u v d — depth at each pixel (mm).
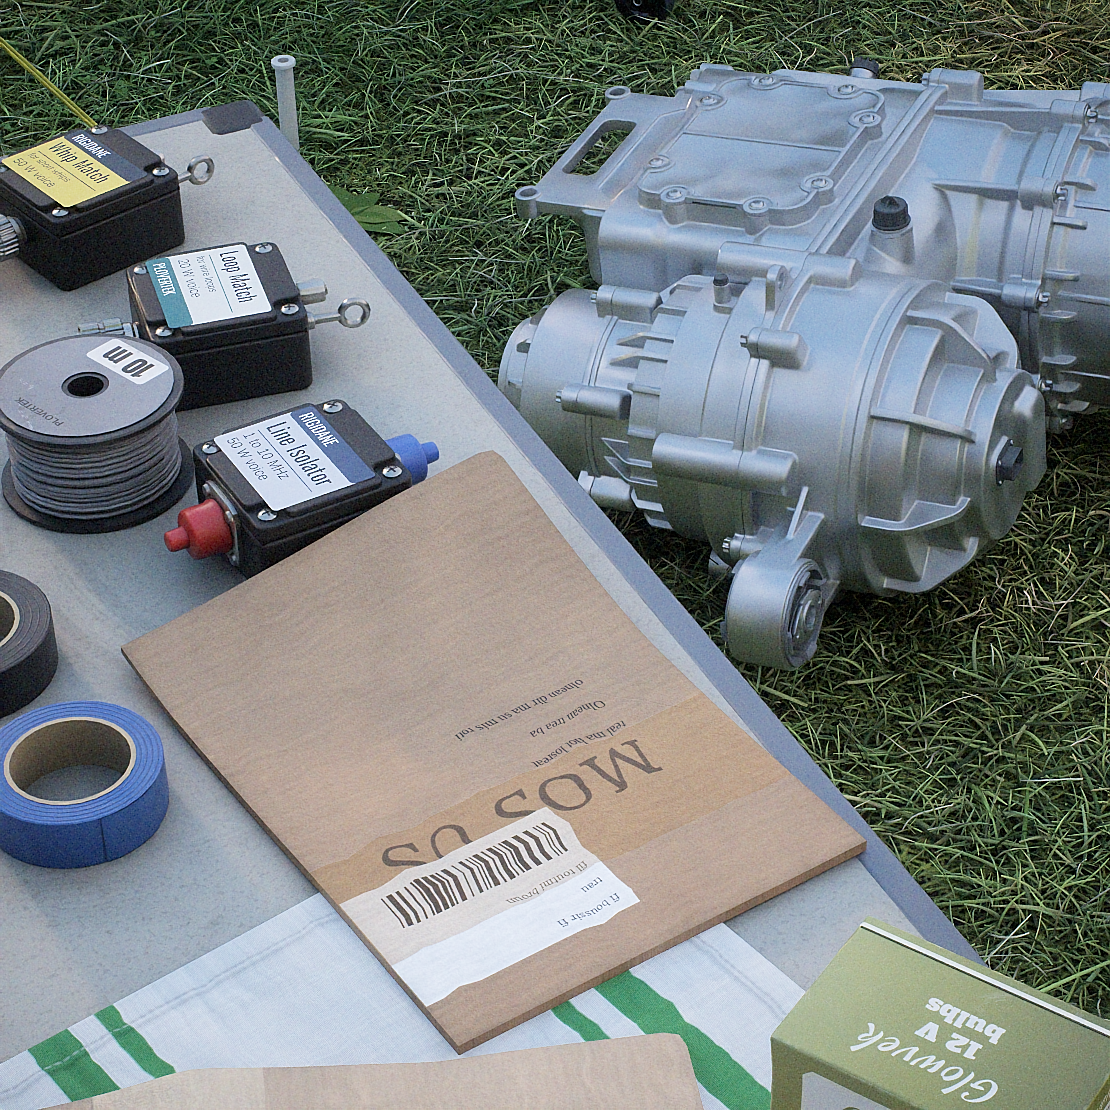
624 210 2113
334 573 947
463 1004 808
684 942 832
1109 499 2198
